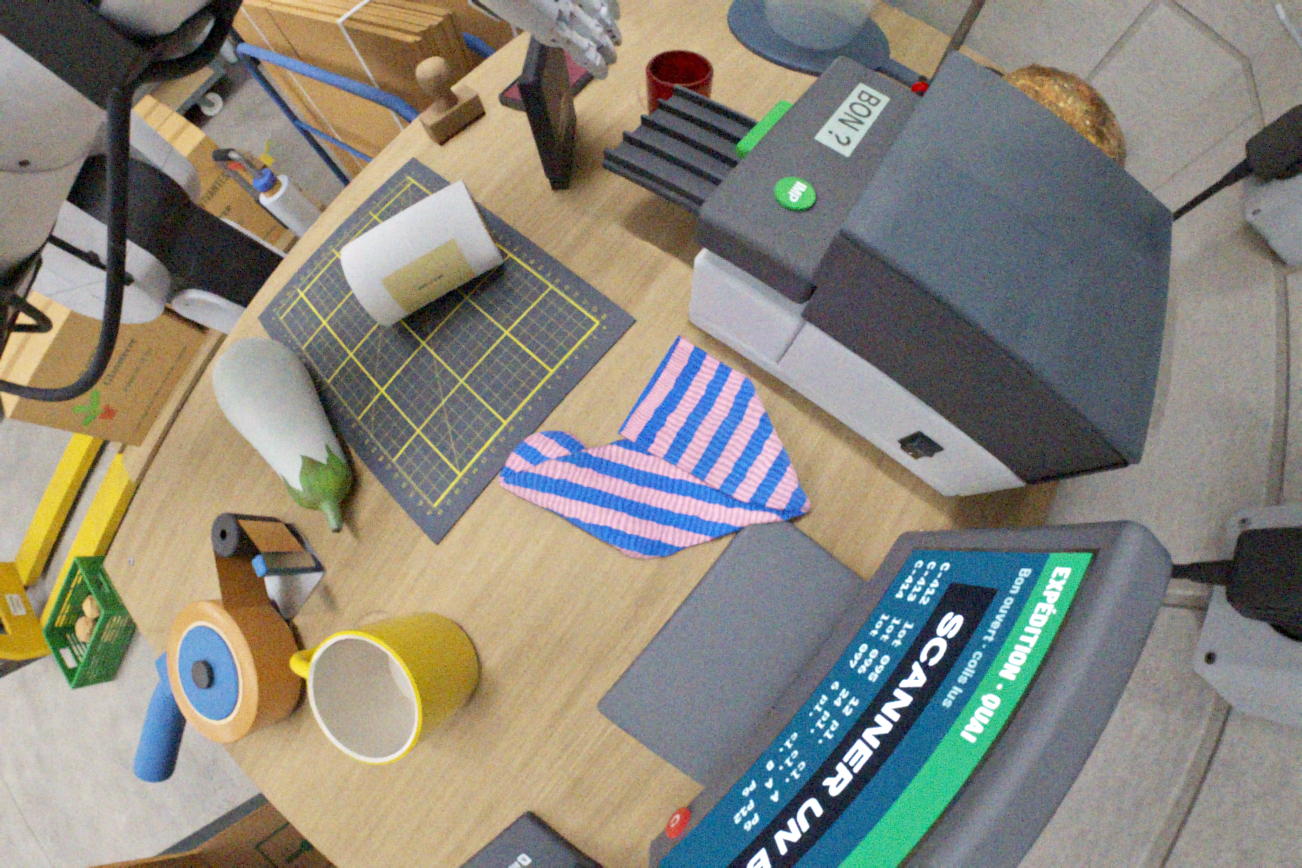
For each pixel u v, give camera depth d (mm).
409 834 257
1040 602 108
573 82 391
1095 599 90
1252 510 123
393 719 246
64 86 70
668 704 272
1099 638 84
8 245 99
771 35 414
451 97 355
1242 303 200
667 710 271
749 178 221
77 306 324
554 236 361
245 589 265
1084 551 103
